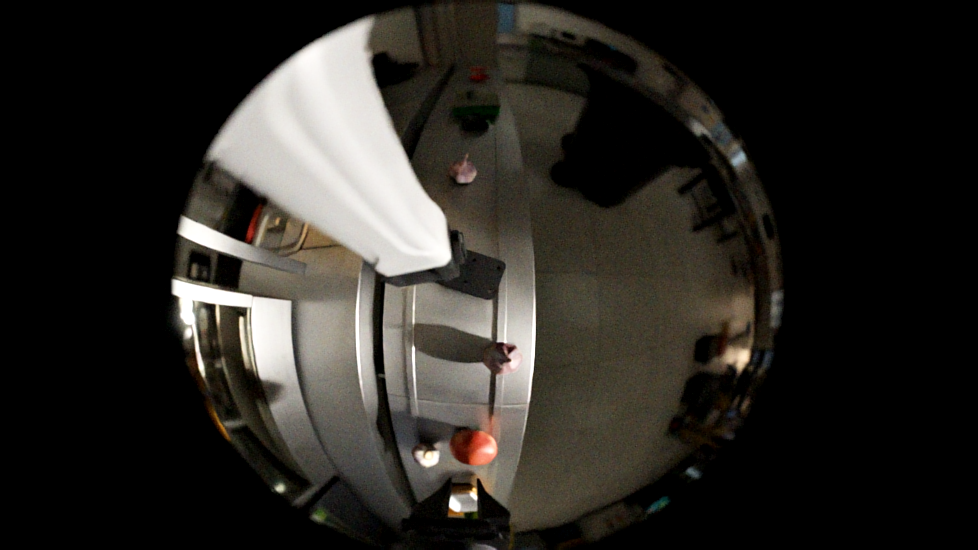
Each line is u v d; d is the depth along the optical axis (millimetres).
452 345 292
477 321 298
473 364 287
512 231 321
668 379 988
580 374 1054
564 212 1236
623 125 479
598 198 1164
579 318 1117
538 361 1079
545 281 1158
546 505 740
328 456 187
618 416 968
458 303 303
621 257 1179
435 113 392
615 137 586
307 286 255
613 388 1021
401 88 377
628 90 244
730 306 1044
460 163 298
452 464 247
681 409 879
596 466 856
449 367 286
